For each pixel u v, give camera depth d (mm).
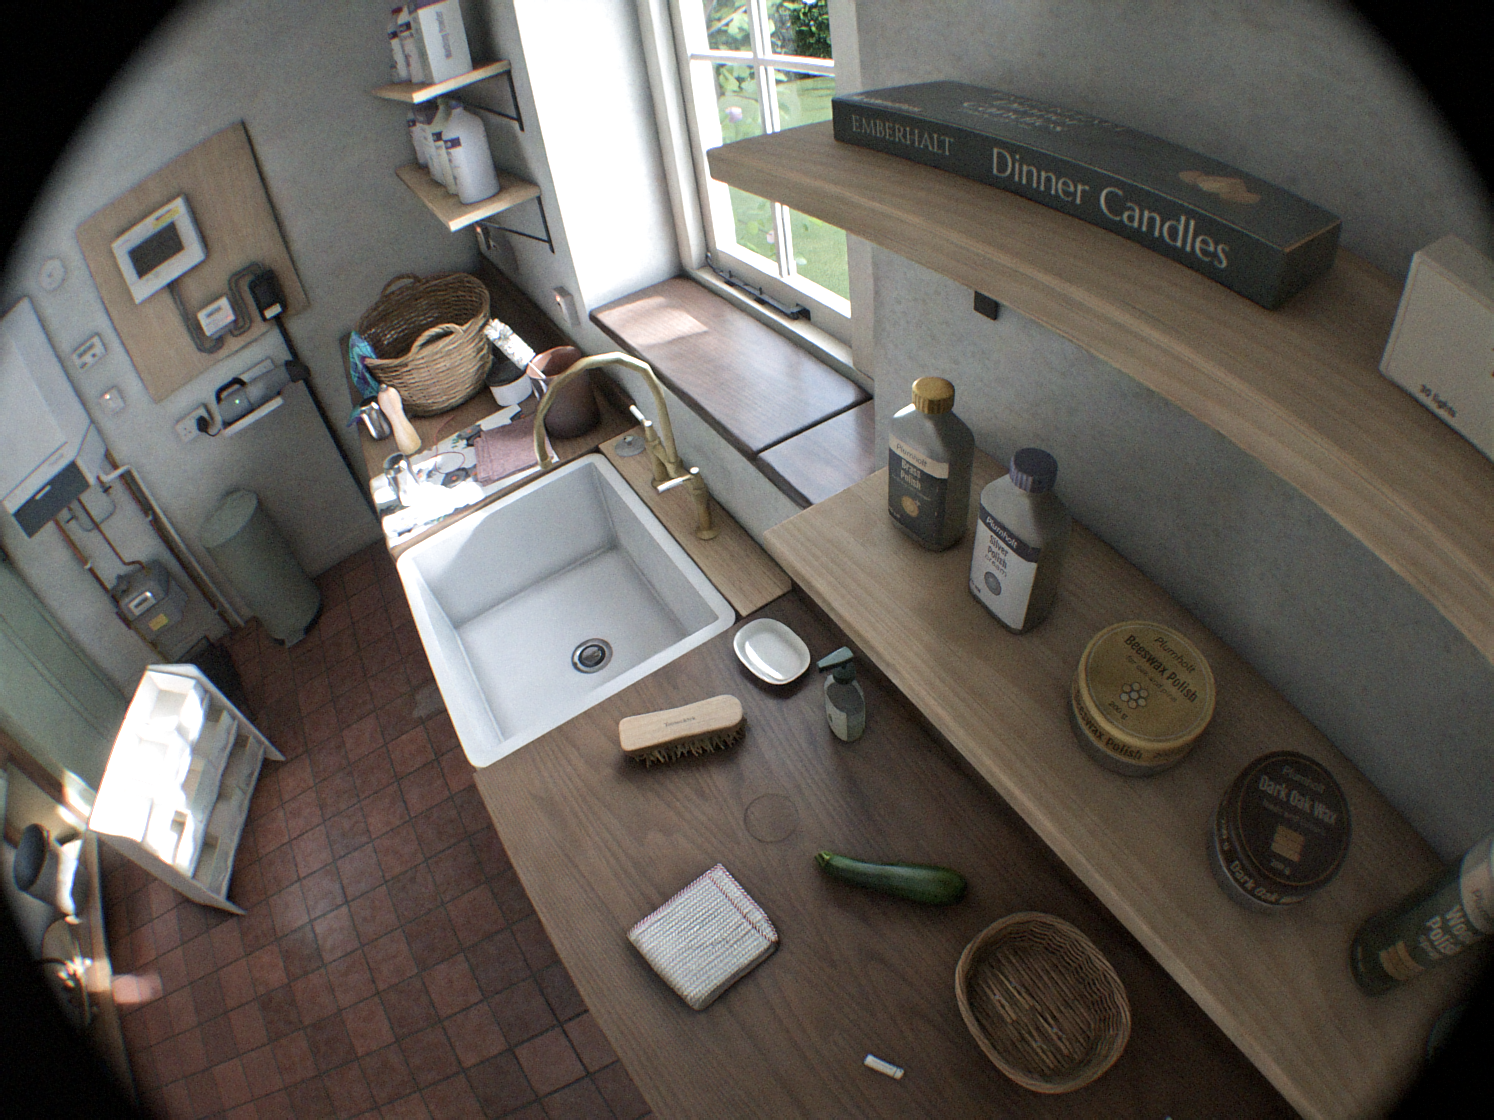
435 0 1062
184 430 2062
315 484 2595
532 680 1516
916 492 561
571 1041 1567
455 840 1976
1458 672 301
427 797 2079
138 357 1795
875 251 654
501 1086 1475
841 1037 781
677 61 1253
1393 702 361
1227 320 214
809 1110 719
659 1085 754
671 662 1193
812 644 1189
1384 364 187
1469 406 157
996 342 582
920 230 281
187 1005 1537
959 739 487
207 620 2564
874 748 1053
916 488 559
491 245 2053
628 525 1561
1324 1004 302
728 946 861
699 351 1402
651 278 1639
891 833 962
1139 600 537
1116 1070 688
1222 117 295
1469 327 144
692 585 1316
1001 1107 687
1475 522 140
